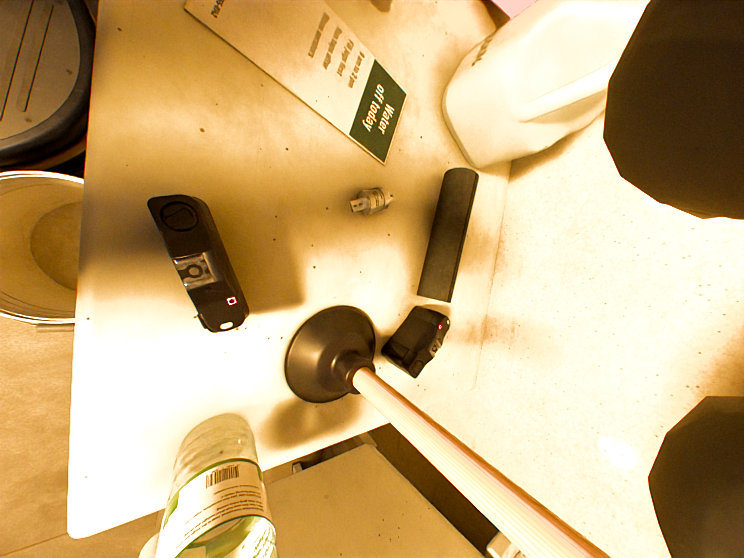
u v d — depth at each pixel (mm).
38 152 424
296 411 270
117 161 163
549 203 449
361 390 215
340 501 441
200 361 208
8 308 415
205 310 158
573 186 420
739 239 279
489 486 118
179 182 184
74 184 461
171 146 179
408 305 359
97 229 162
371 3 262
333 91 246
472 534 520
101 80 155
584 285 397
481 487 120
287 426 265
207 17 180
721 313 286
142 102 167
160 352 190
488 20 390
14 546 606
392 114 295
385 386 202
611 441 356
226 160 201
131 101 163
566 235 423
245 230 216
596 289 384
